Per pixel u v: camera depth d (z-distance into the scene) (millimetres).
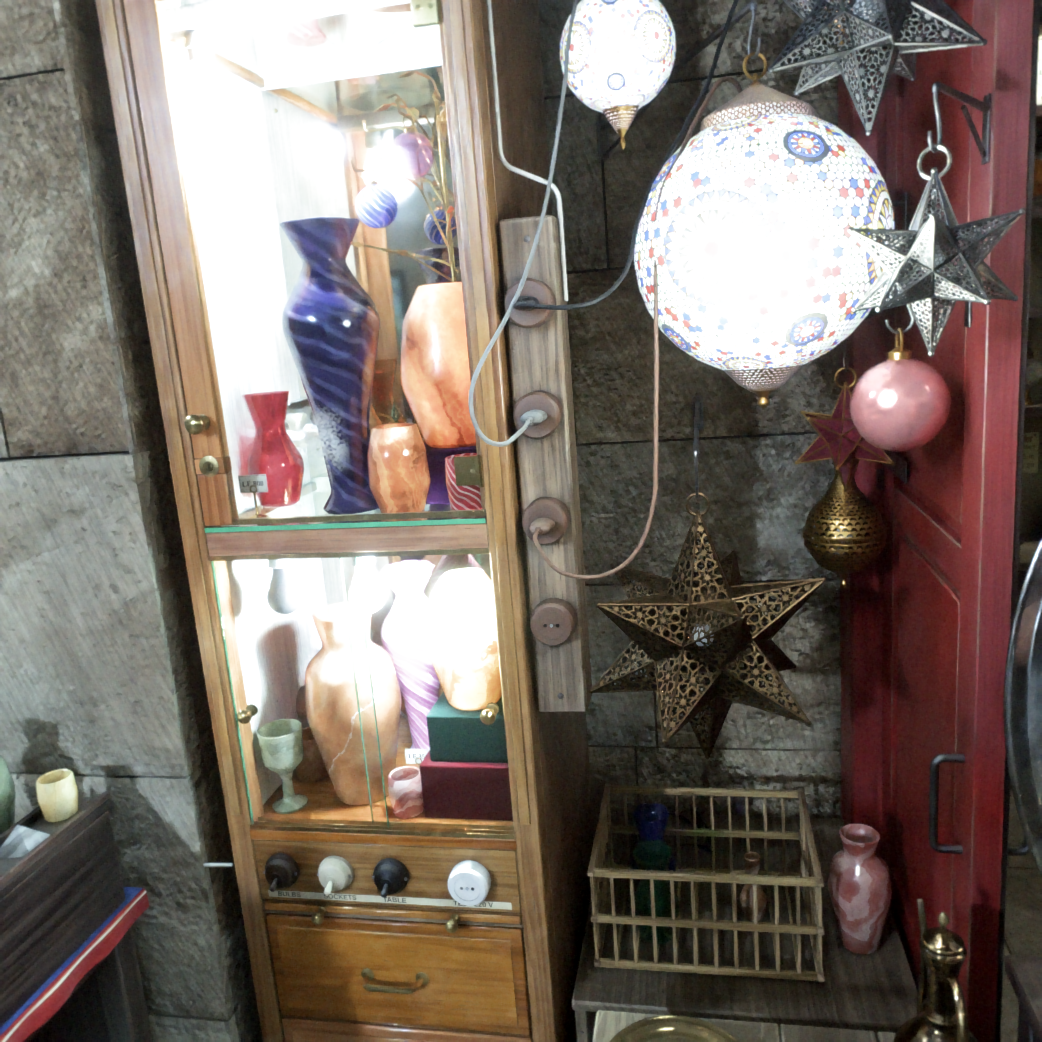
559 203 1291
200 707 1576
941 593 1349
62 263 1376
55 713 1543
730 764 2095
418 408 1475
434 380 1432
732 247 1080
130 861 1583
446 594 1486
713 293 1115
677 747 2124
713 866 1857
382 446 1383
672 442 1961
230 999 1637
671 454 1964
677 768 2123
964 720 1227
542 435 1302
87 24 1342
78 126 1324
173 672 1500
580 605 1390
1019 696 1089
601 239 1894
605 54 1206
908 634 1585
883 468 1741
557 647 1408
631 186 1858
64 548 1467
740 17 1202
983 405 1094
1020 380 1083
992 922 1233
